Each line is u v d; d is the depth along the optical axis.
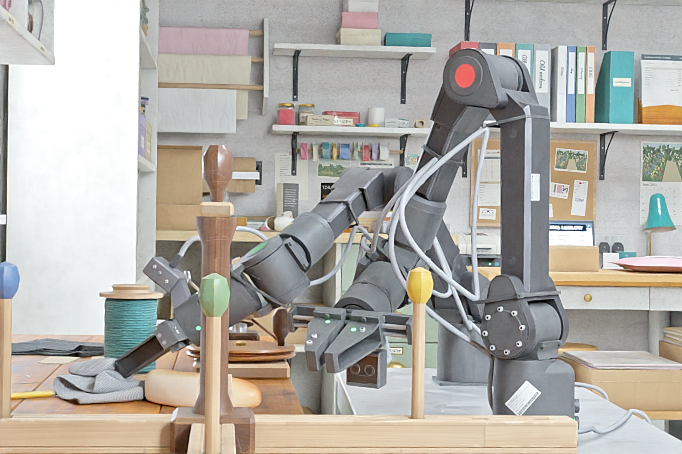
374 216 5.711
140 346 1.609
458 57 1.498
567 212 5.769
